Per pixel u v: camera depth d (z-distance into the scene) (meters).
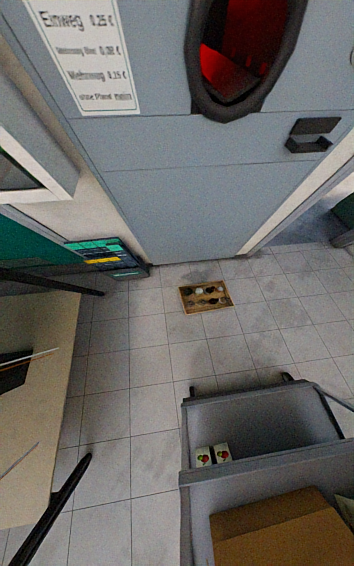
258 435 0.708
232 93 0.318
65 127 0.326
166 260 1.223
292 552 0.313
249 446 0.690
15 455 0.647
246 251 1.282
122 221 0.687
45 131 0.324
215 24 0.581
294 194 0.646
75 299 0.977
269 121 0.359
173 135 0.364
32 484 0.609
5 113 0.240
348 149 0.470
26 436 0.674
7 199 0.358
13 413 0.711
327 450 0.448
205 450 0.669
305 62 0.275
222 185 0.533
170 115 0.327
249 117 0.347
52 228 0.677
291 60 0.271
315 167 0.505
